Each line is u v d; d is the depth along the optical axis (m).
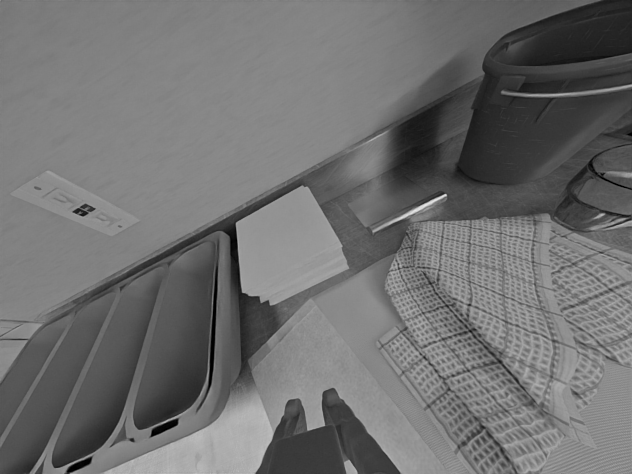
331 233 0.242
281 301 0.311
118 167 0.251
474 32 0.271
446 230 0.257
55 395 0.285
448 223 0.264
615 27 0.206
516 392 0.163
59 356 0.308
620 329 0.156
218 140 0.267
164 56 0.191
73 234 0.300
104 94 0.197
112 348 0.289
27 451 0.245
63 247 0.311
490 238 0.233
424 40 0.258
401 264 0.256
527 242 0.221
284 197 0.329
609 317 0.163
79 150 0.225
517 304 0.184
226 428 0.234
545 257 0.208
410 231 0.290
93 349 0.277
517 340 0.164
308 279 0.280
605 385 0.154
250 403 0.240
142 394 0.211
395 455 0.171
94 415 0.241
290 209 0.302
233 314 0.282
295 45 0.218
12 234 0.270
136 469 0.243
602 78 0.162
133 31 0.174
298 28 0.208
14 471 0.231
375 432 0.183
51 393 0.283
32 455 0.247
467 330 0.200
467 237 0.241
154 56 0.189
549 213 0.243
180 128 0.241
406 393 0.193
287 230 0.275
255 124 0.267
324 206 0.411
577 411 0.145
